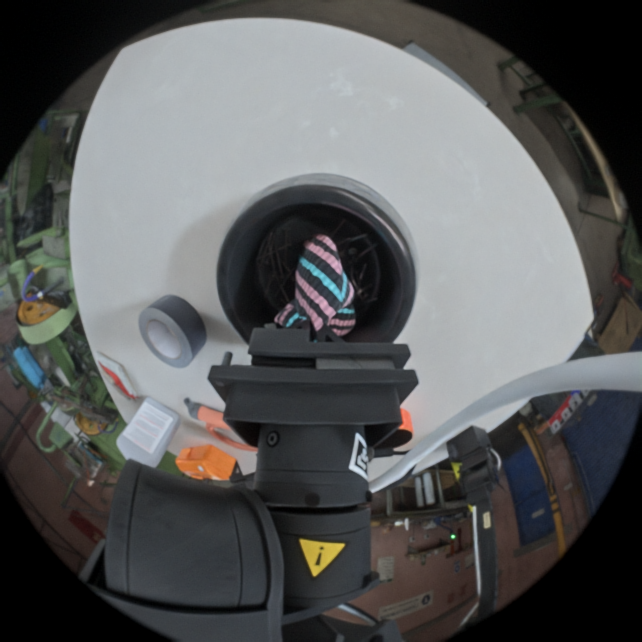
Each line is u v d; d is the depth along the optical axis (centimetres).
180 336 27.5
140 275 28.3
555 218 12.7
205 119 14.8
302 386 9.2
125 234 24.2
